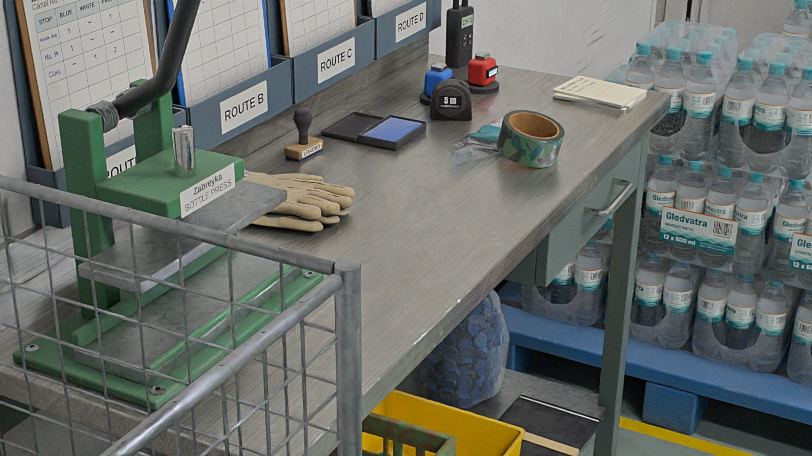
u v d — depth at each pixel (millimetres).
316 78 1992
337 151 1944
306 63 1955
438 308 1478
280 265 982
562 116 2103
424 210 1740
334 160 1909
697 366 2695
